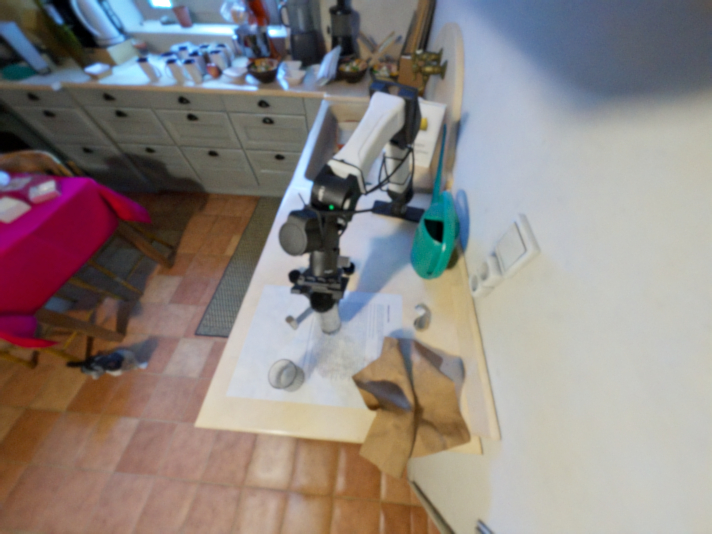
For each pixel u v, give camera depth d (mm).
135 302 1618
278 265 729
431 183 940
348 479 1119
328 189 380
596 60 286
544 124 370
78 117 1666
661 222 210
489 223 523
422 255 633
